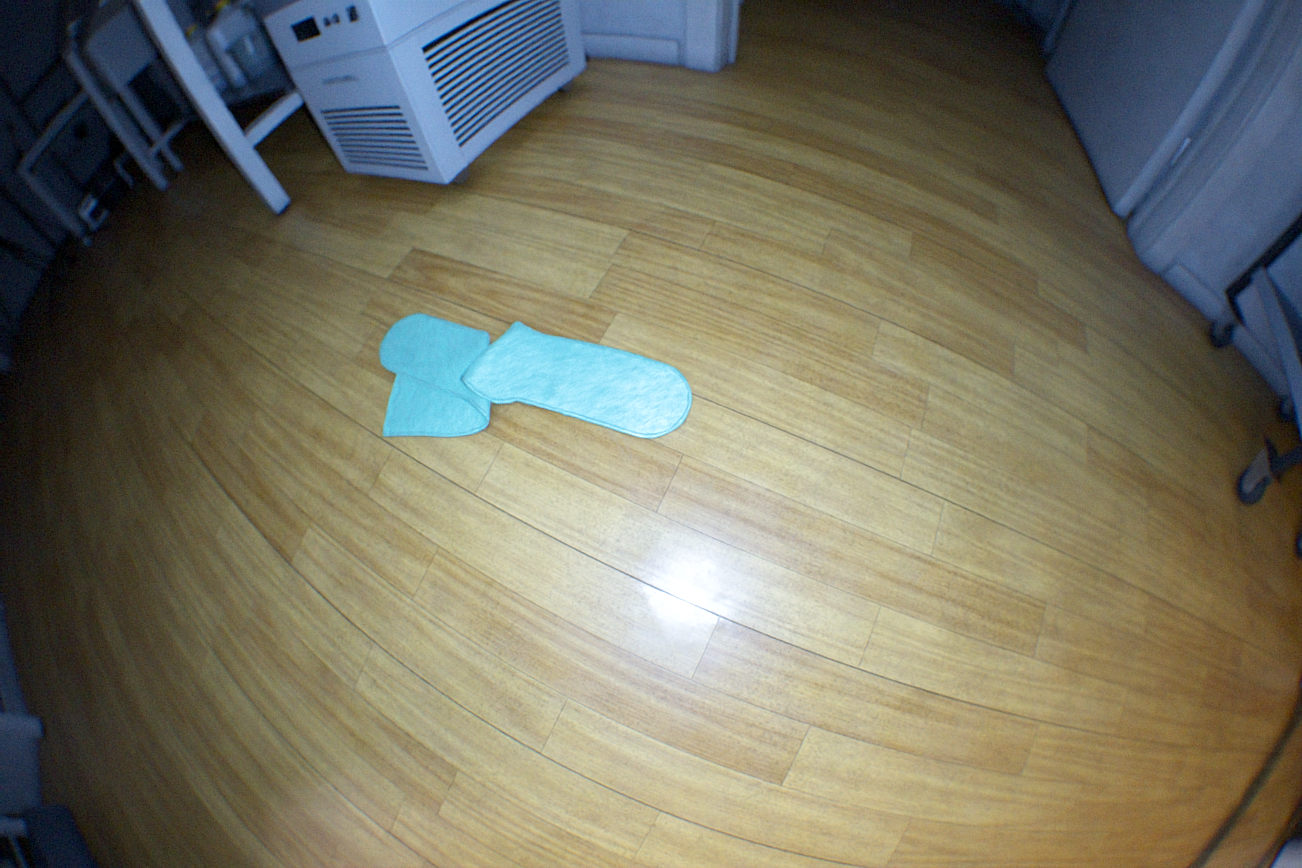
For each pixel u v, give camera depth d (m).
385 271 0.580
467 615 0.400
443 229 0.607
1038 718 0.330
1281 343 0.298
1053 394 0.481
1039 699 0.339
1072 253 0.592
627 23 0.744
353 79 0.420
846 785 0.328
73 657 0.295
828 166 0.646
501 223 0.603
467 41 0.468
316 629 0.386
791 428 0.470
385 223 0.626
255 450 0.472
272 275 0.605
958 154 0.687
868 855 0.293
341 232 0.629
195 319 0.587
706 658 0.385
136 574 0.388
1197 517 0.395
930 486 0.441
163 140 0.789
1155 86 0.423
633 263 0.561
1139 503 0.414
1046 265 0.574
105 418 0.510
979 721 0.340
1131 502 0.416
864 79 0.800
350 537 0.429
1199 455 0.433
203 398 0.511
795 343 0.510
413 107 0.453
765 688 0.372
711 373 0.497
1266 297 0.333
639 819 0.323
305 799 0.301
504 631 0.395
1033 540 0.410
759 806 0.325
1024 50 1.123
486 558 0.423
